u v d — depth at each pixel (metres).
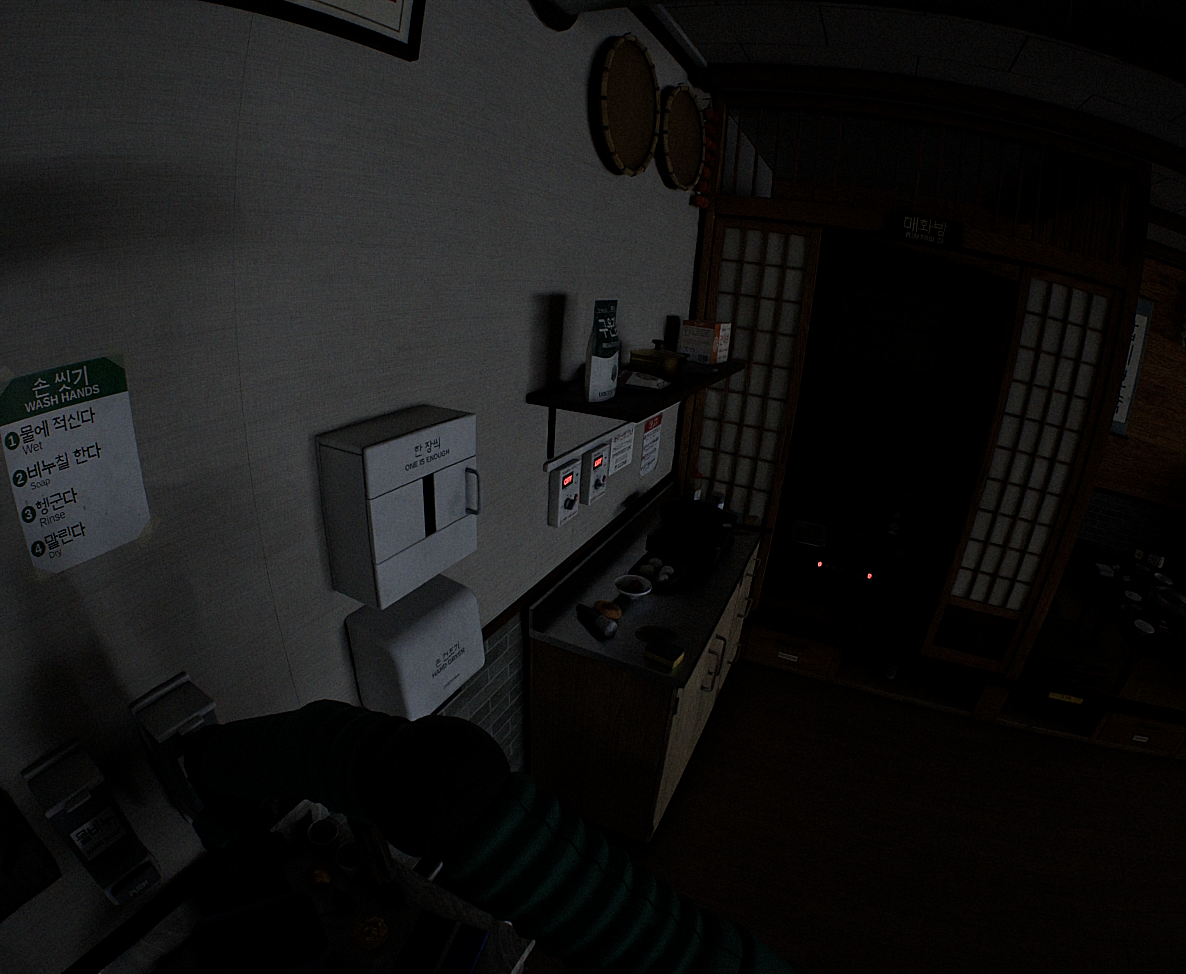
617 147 1.479
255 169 0.597
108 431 0.511
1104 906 1.383
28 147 0.313
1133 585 2.604
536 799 0.326
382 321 0.900
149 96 0.422
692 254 2.333
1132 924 1.262
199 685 0.688
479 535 1.337
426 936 0.766
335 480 0.832
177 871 0.643
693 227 2.269
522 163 1.127
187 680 0.655
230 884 0.730
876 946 1.434
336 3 0.582
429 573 0.985
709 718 2.497
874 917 1.541
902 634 2.689
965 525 2.248
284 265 0.692
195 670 0.680
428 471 0.925
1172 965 1.011
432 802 0.286
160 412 0.575
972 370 3.574
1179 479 3.070
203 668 0.693
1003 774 2.129
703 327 2.115
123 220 0.458
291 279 0.710
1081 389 1.883
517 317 1.273
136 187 0.458
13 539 0.413
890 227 1.990
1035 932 1.367
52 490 0.454
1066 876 1.563
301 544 0.843
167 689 0.624
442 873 1.353
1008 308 3.333
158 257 0.516
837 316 3.840
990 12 0.687
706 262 2.351
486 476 1.311
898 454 3.981
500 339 1.234
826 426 4.136
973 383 3.598
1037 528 2.123
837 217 2.074
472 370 1.169
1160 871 1.442
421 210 0.906
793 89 1.762
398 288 0.913
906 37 1.261
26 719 0.428
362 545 0.852
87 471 0.494
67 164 0.366
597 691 1.603
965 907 1.528
